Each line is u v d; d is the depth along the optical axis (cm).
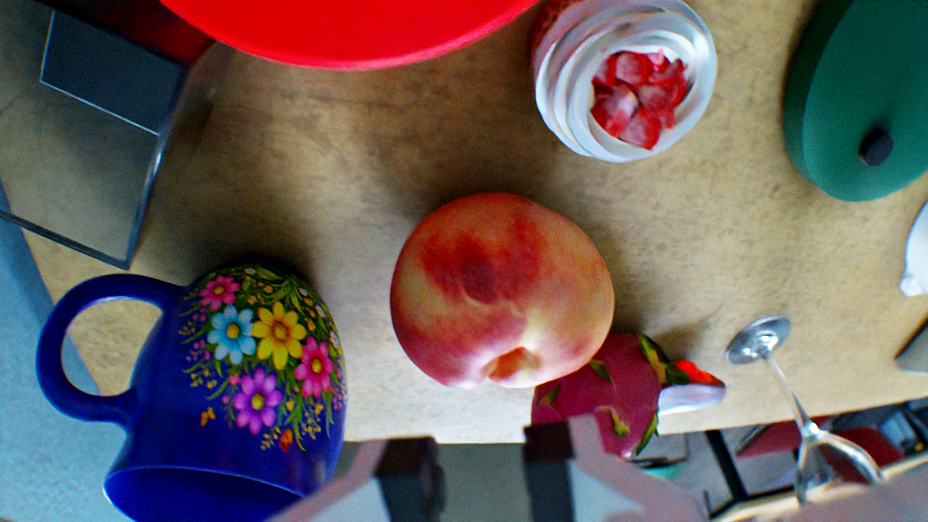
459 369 18.8
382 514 8.6
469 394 34.5
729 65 20.0
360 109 19.6
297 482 15.9
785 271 30.3
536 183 23.2
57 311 16.2
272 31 9.6
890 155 21.4
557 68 15.5
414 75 19.0
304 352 19.4
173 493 19.5
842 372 43.0
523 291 17.5
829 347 38.7
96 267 22.9
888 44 17.1
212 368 16.8
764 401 43.5
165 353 17.1
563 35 14.8
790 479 362.6
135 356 27.9
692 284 29.7
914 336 41.5
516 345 18.4
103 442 35.8
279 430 16.9
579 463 8.0
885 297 35.0
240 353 17.5
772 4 18.1
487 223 18.5
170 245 22.7
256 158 20.4
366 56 10.3
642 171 23.4
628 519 6.2
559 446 8.7
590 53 14.8
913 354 41.1
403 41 10.2
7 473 21.8
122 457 14.5
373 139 20.6
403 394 33.5
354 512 8.1
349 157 21.0
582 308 18.8
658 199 24.7
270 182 21.3
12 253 23.4
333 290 26.1
